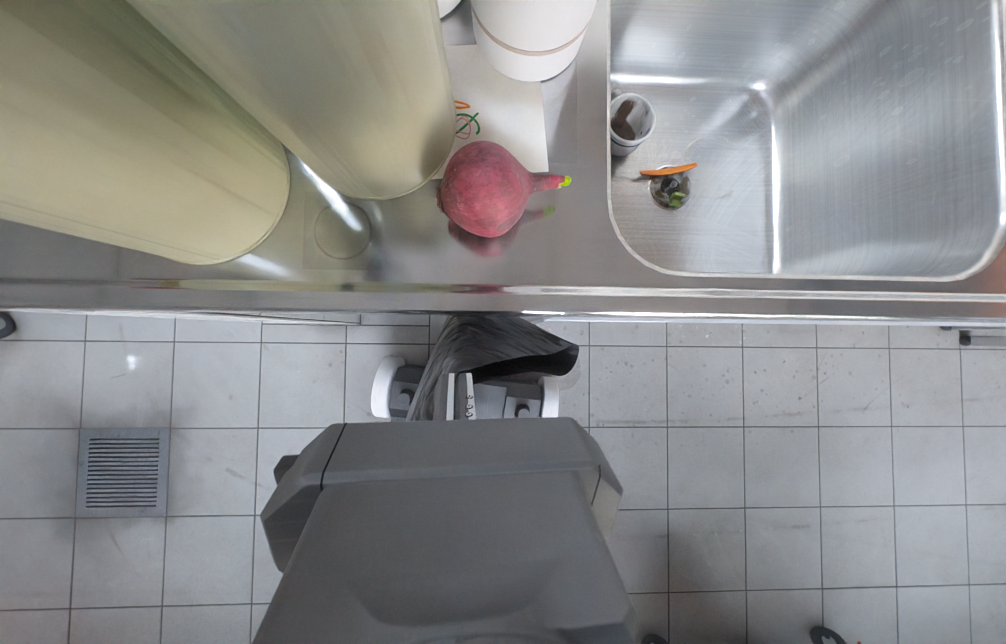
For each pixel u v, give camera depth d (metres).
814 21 0.460
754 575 1.183
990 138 0.330
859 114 0.446
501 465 0.100
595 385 1.180
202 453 1.109
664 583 1.167
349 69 0.159
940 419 1.237
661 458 1.182
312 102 0.170
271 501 0.095
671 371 1.195
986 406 1.248
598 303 0.290
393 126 0.210
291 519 0.095
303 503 0.093
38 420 1.088
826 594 1.193
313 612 0.065
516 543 0.080
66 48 0.138
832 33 0.461
